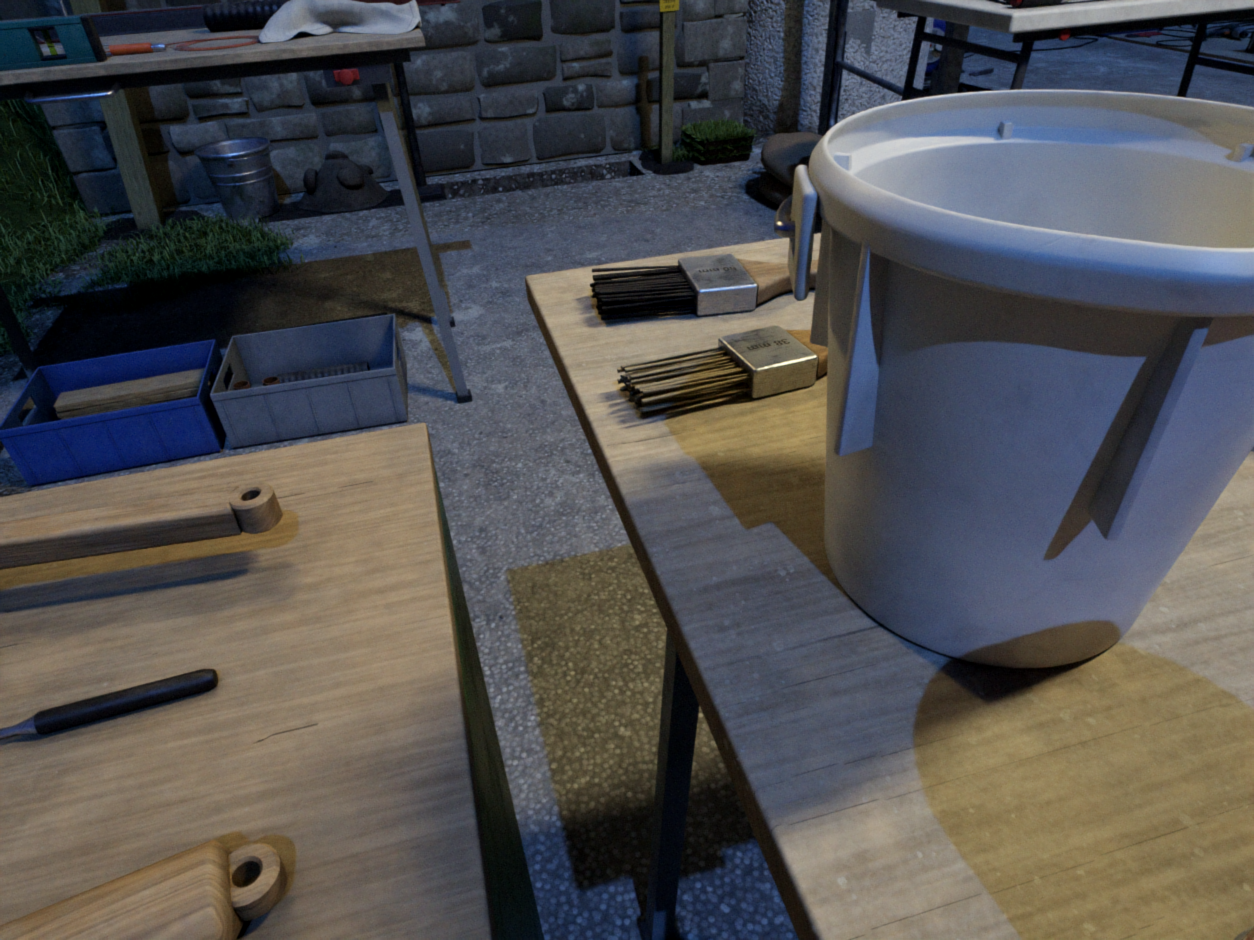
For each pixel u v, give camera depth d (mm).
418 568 412
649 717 1191
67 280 2747
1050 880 193
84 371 1921
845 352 222
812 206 203
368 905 275
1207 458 189
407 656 365
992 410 188
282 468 491
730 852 1020
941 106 255
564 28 3369
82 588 412
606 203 3141
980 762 219
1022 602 222
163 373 1976
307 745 328
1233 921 184
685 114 3689
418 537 432
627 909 969
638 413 372
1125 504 182
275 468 492
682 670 643
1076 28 1804
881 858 199
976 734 226
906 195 260
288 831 298
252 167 3081
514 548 1513
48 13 2897
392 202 3296
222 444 1856
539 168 3583
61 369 1904
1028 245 157
